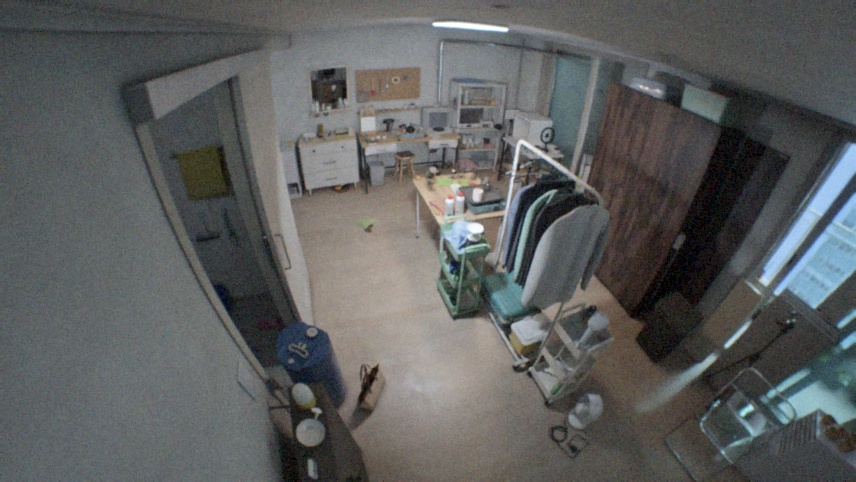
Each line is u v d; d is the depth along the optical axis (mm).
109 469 242
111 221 369
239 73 1092
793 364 1308
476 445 1810
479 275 2636
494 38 4138
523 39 4262
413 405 2053
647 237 2409
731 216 1927
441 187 3131
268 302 2718
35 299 209
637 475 1506
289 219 2320
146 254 471
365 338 2511
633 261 2609
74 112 283
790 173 1421
